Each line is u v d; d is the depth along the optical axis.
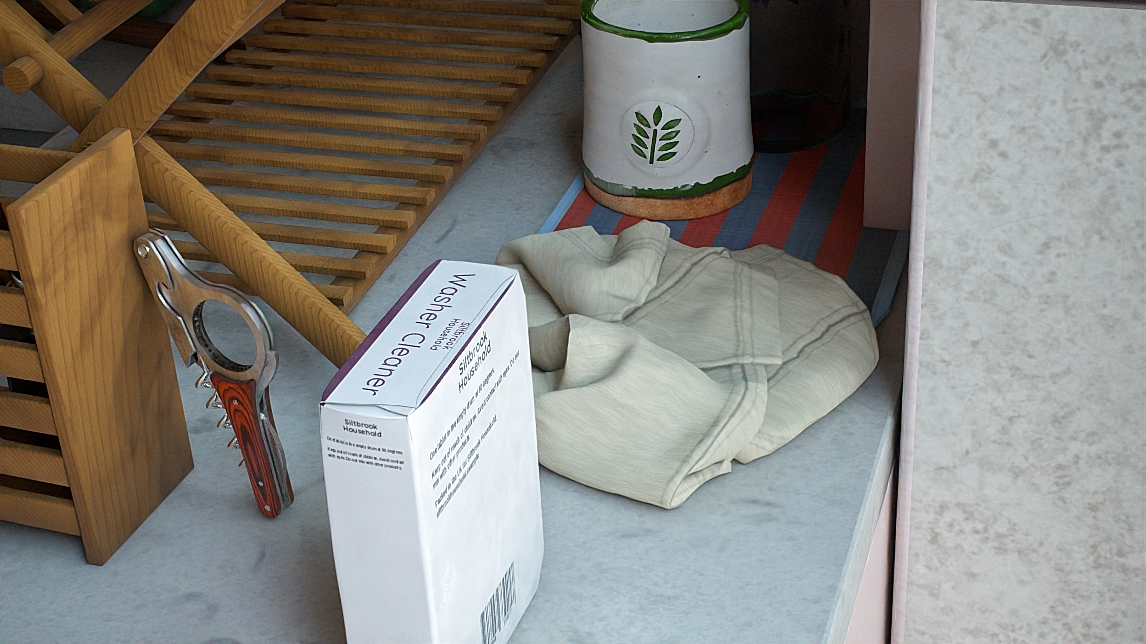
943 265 0.693
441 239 0.893
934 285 0.699
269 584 0.663
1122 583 0.741
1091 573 0.743
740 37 0.860
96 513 0.668
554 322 0.738
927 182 0.678
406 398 0.530
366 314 0.832
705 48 0.847
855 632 0.693
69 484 0.662
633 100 0.863
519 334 0.599
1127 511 0.723
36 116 1.104
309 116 0.920
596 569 0.661
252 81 0.975
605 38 0.860
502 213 0.914
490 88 0.939
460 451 0.560
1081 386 0.701
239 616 0.648
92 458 0.661
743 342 0.752
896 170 0.854
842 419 0.737
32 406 0.648
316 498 0.709
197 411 0.768
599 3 0.897
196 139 1.014
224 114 0.932
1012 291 0.690
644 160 0.873
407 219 0.814
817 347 0.757
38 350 0.632
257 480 0.690
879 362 0.773
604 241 0.834
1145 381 0.692
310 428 0.752
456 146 0.879
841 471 0.706
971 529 0.750
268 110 0.930
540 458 0.710
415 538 0.542
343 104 0.936
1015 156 0.662
